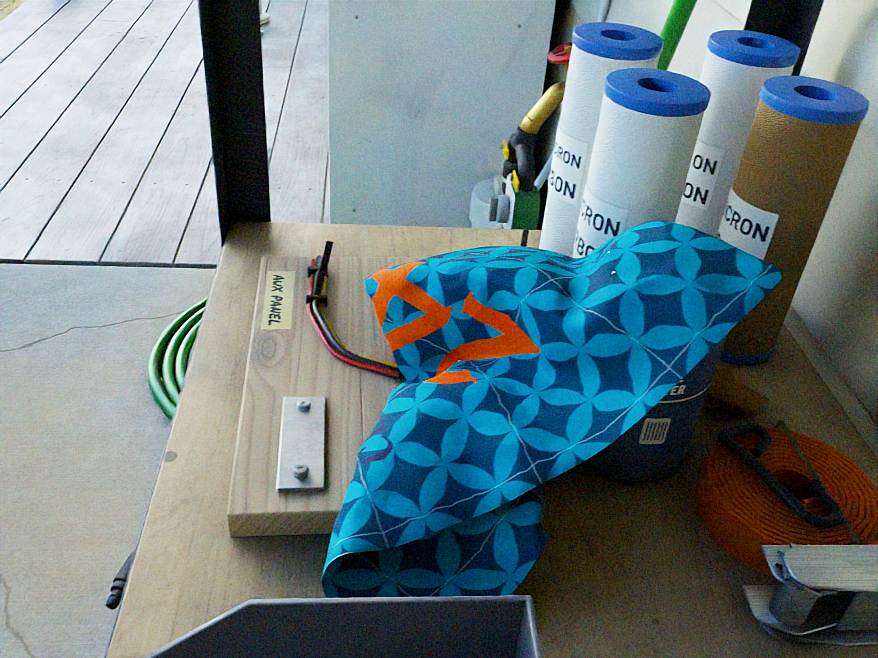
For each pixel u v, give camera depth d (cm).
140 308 152.9
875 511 45.2
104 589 103.8
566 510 46.9
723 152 60.8
